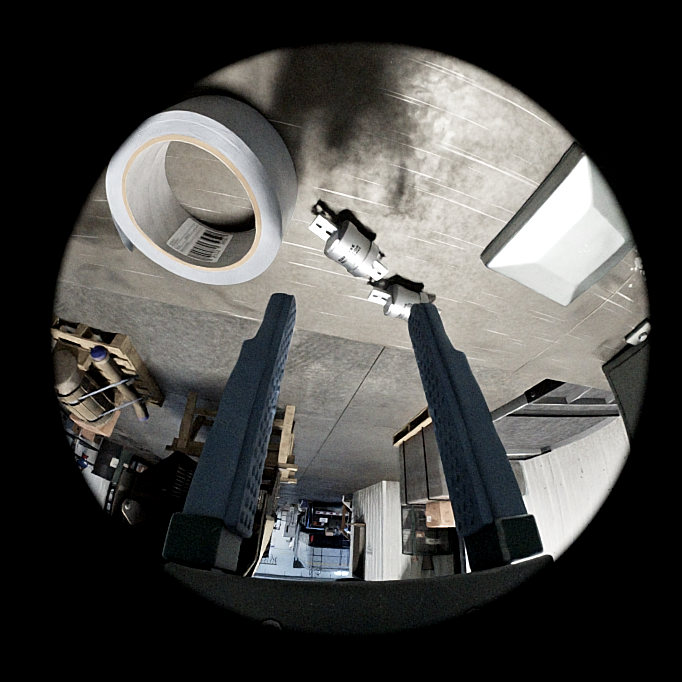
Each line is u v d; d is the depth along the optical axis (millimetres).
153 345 1901
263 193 130
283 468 2463
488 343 292
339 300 251
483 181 158
